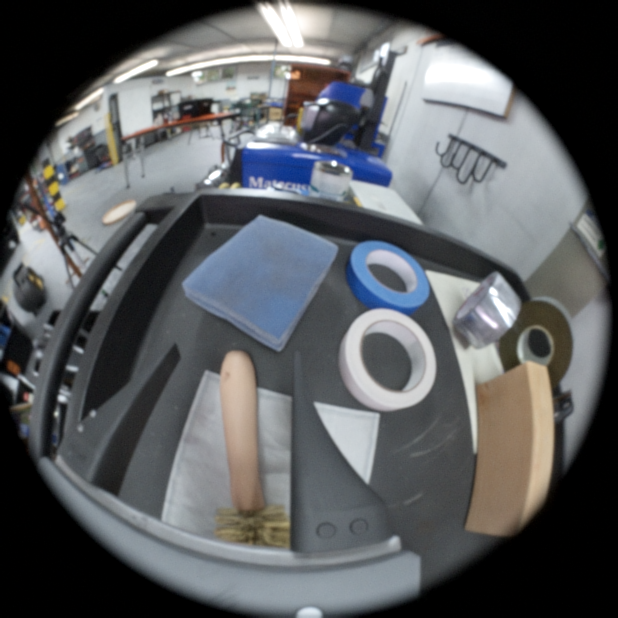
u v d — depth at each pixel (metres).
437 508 0.116
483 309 0.181
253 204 0.272
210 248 0.270
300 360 0.092
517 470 0.079
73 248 0.525
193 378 0.173
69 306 0.128
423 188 1.334
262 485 0.130
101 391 0.112
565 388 0.249
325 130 0.749
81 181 2.324
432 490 0.130
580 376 0.187
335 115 0.675
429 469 0.145
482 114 0.482
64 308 0.125
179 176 1.919
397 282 0.283
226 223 0.298
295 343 0.210
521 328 0.190
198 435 0.145
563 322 0.113
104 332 0.123
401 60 0.991
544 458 0.062
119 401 0.054
